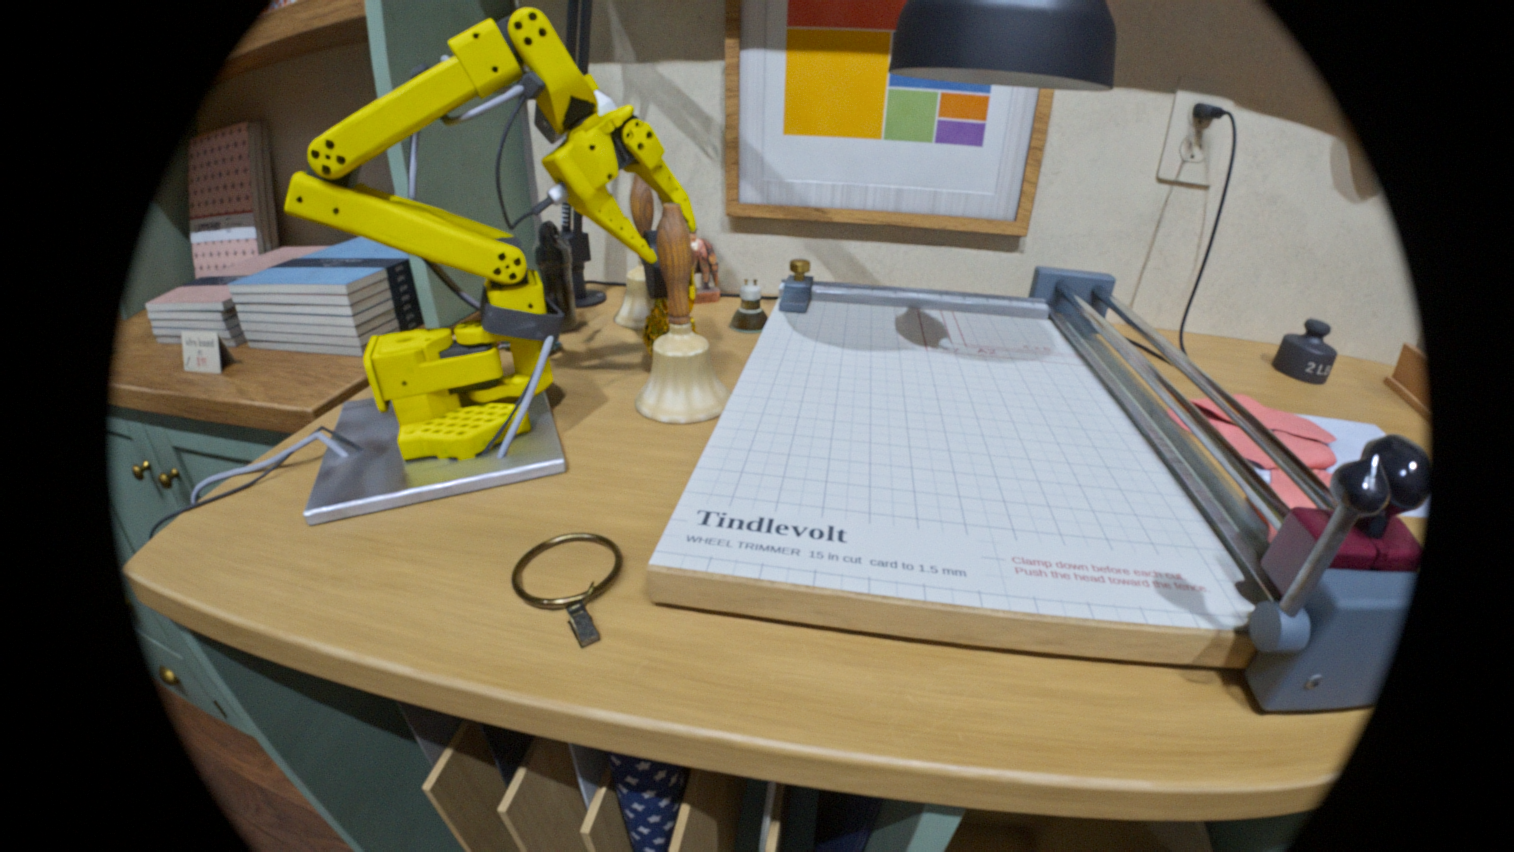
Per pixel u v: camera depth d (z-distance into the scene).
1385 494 0.166
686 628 0.276
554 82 0.320
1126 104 0.586
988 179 0.646
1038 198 0.654
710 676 0.253
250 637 0.264
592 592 0.283
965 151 0.635
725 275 0.763
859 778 0.227
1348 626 0.193
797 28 0.598
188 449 0.551
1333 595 0.194
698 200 0.719
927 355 0.510
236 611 0.265
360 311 0.543
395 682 0.252
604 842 0.492
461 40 0.290
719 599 0.272
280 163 0.776
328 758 0.446
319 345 0.558
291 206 0.291
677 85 0.654
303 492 0.357
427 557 0.311
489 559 0.312
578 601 0.272
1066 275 0.620
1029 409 0.423
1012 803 0.222
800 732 0.231
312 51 0.665
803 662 0.261
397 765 0.538
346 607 0.275
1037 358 0.513
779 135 0.659
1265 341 0.684
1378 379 0.605
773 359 0.493
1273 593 0.246
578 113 0.348
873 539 0.291
